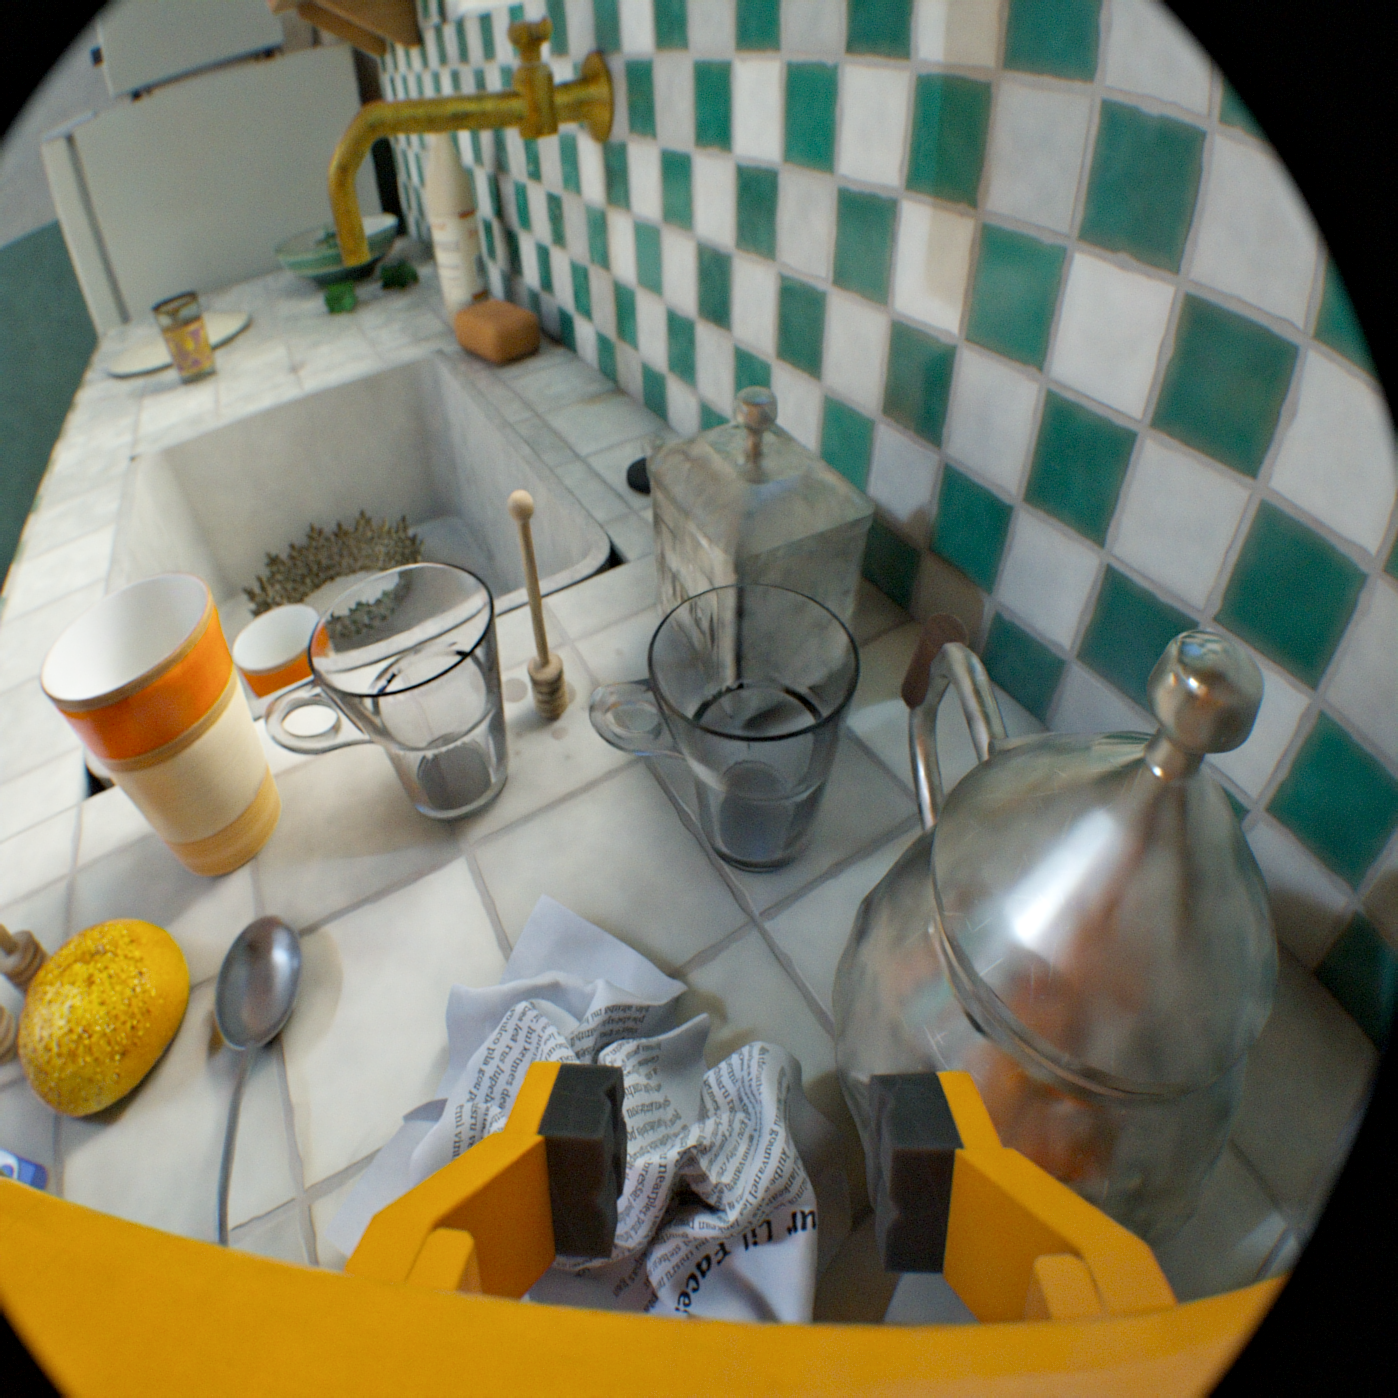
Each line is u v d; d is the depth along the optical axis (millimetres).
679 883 314
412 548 797
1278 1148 214
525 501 322
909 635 414
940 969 173
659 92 474
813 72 349
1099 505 291
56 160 992
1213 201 207
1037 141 259
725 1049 265
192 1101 262
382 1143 250
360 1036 278
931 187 313
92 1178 242
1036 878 149
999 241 292
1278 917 264
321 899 323
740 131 416
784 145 387
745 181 428
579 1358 55
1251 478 229
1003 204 283
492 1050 230
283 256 1039
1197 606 264
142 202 1102
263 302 1093
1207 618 261
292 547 804
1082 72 231
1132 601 291
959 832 171
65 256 1563
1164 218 226
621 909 308
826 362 420
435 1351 55
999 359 313
